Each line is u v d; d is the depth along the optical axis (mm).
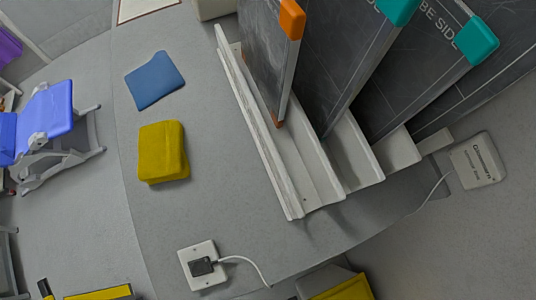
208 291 354
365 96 321
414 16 178
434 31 164
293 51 235
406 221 525
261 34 297
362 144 309
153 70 497
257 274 366
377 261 761
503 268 239
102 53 1679
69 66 1649
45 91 1038
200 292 353
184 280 359
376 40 178
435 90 193
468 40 134
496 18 130
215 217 399
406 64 218
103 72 1604
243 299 1105
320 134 396
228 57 407
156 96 473
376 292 843
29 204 1228
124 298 946
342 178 409
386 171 364
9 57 1268
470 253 319
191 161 432
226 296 352
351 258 1045
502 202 239
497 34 137
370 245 787
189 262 347
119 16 580
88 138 1347
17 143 970
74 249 1150
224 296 352
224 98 478
